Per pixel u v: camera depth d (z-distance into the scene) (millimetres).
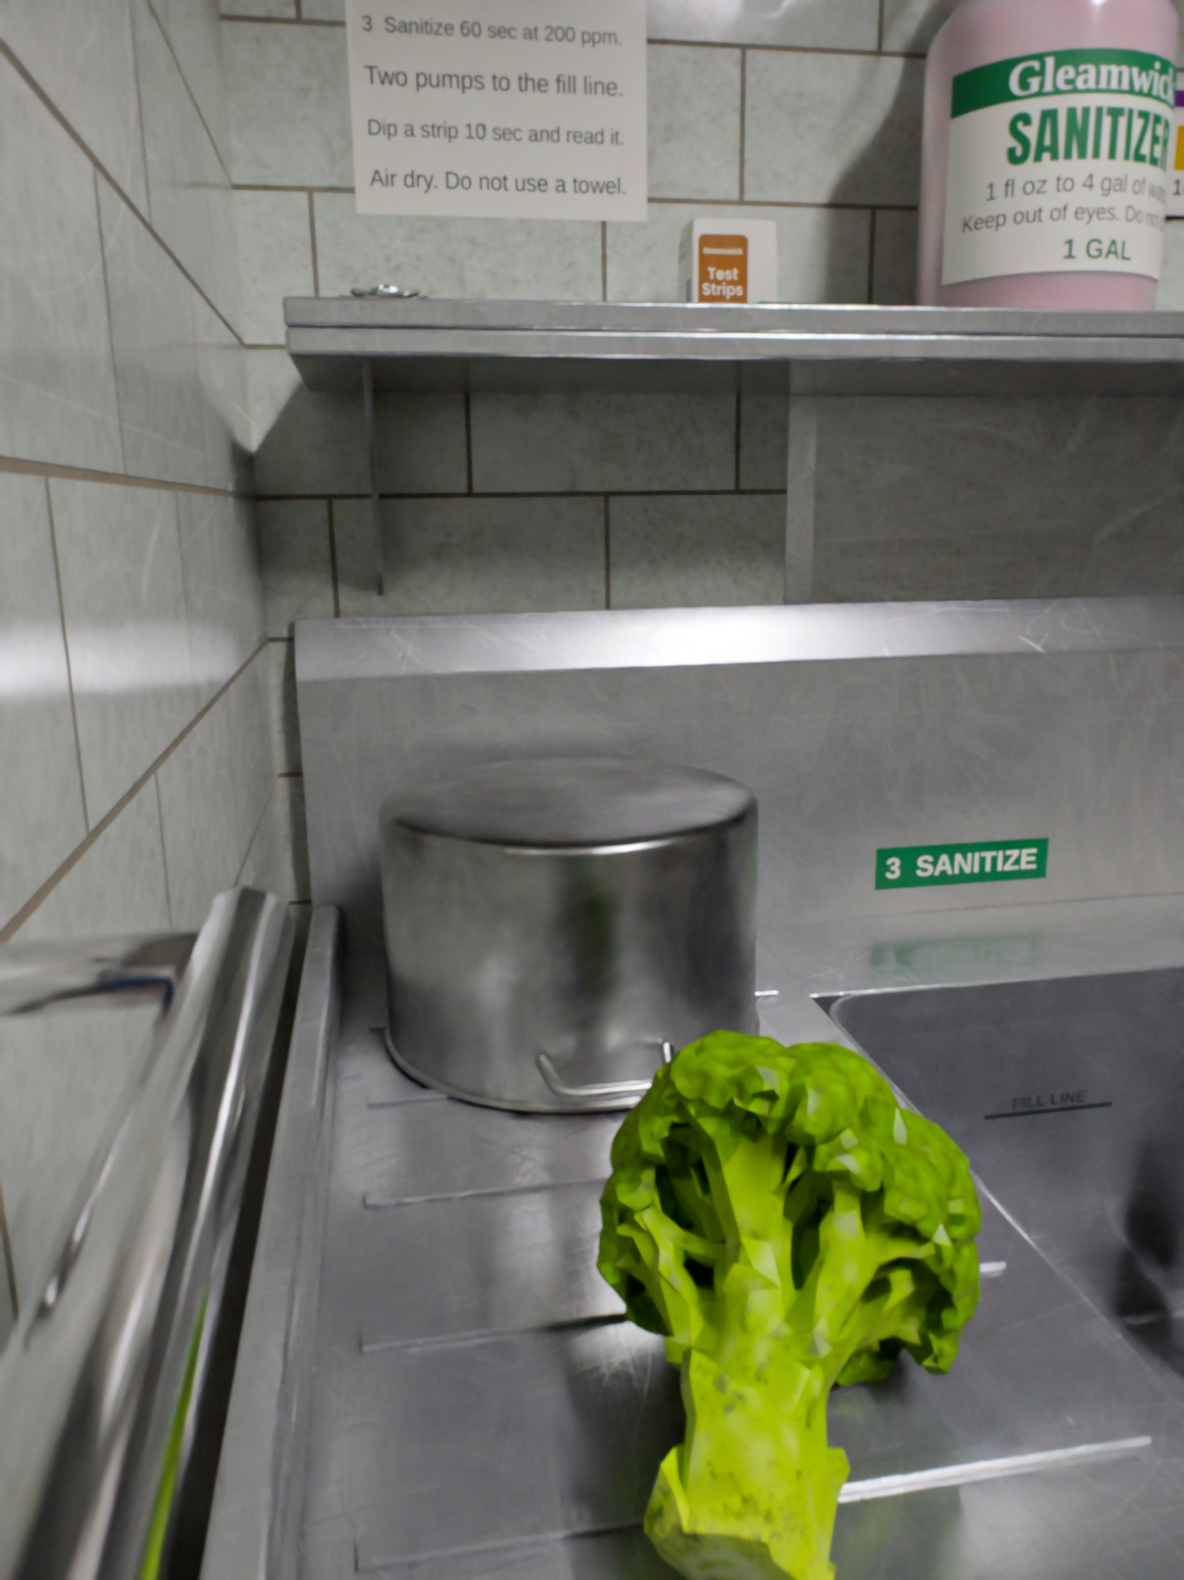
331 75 770
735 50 810
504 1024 636
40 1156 269
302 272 794
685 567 885
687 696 877
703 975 653
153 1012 397
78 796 317
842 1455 350
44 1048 276
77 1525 73
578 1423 425
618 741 875
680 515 876
